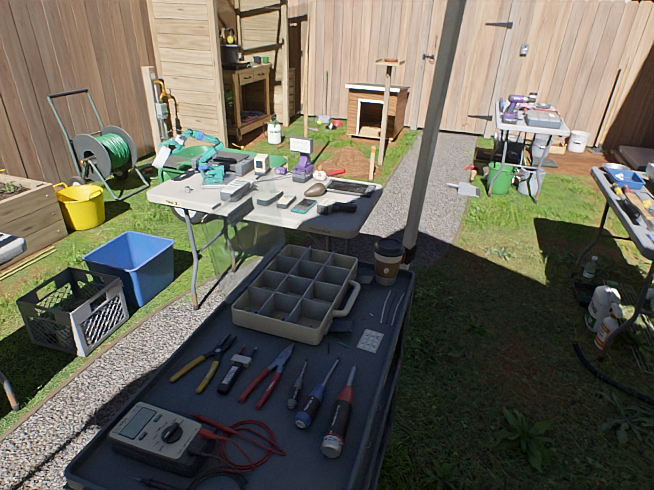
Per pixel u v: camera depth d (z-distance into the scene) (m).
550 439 1.774
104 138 3.765
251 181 2.151
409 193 4.214
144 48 4.546
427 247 3.246
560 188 4.477
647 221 1.973
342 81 6.603
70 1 3.656
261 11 5.827
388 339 1.048
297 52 6.627
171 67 4.622
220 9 5.563
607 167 2.670
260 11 5.831
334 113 6.875
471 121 6.164
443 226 3.580
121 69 4.308
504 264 3.053
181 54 4.514
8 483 1.556
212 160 2.369
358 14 6.103
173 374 0.925
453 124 6.262
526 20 5.493
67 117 3.833
